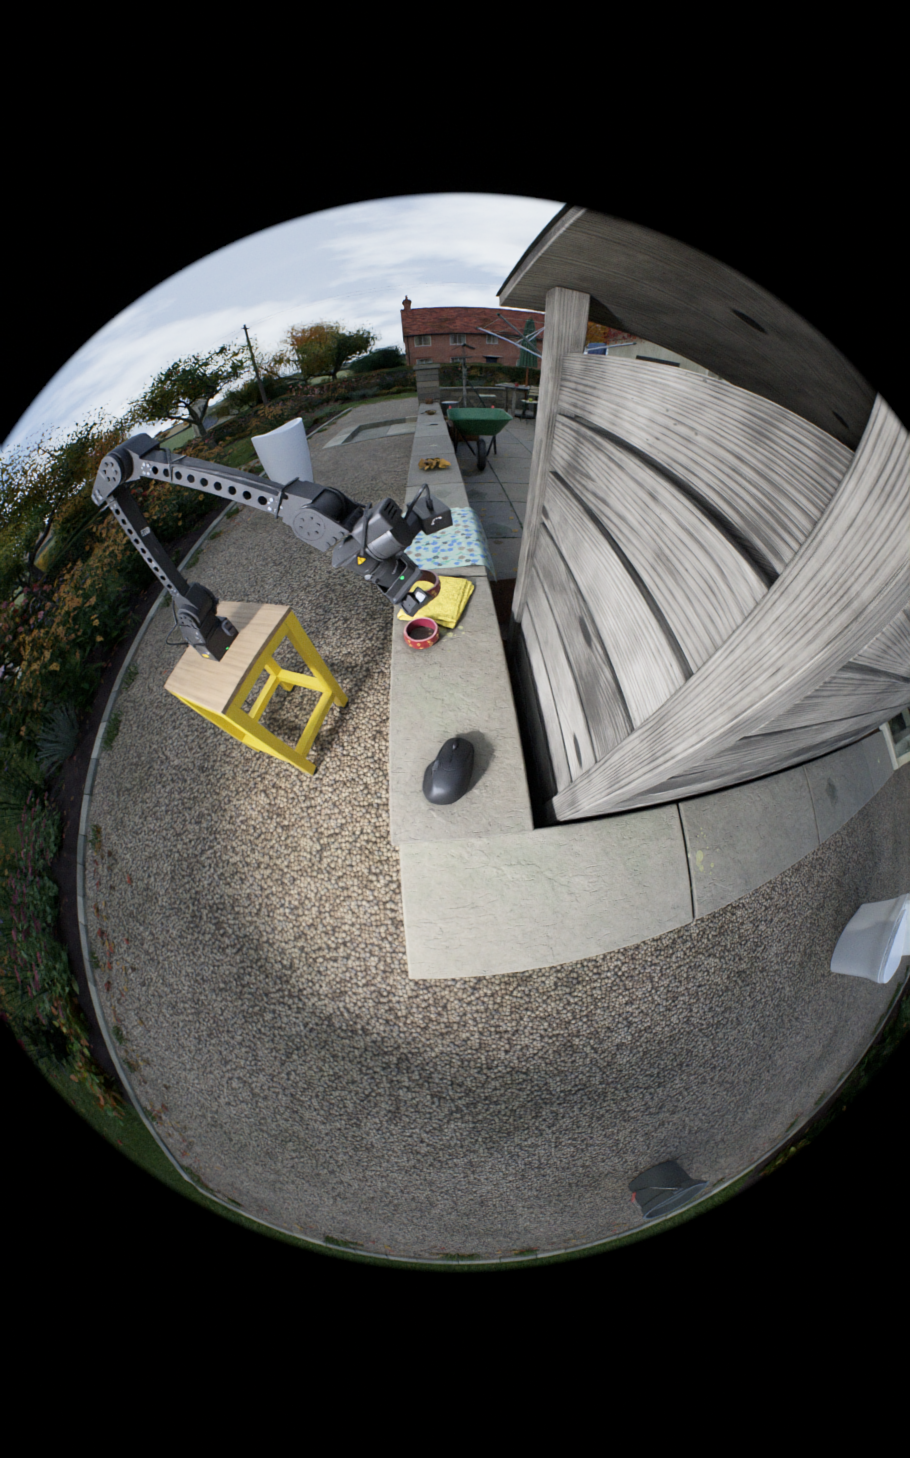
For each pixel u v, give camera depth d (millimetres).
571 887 466
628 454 191
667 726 217
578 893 461
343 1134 409
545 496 426
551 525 434
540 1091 540
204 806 978
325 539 342
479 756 565
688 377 72
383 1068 599
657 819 504
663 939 757
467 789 541
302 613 1369
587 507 323
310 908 844
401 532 360
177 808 970
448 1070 603
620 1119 406
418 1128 461
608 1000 688
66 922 538
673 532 177
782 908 706
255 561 1645
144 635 1470
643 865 471
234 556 1726
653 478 173
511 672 954
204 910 806
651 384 108
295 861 907
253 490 266
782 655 98
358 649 1252
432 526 384
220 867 883
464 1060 622
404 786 546
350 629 1302
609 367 136
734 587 134
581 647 413
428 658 657
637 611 261
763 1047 388
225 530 1997
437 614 686
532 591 614
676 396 96
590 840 497
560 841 499
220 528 2048
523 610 714
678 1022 598
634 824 503
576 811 443
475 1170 320
